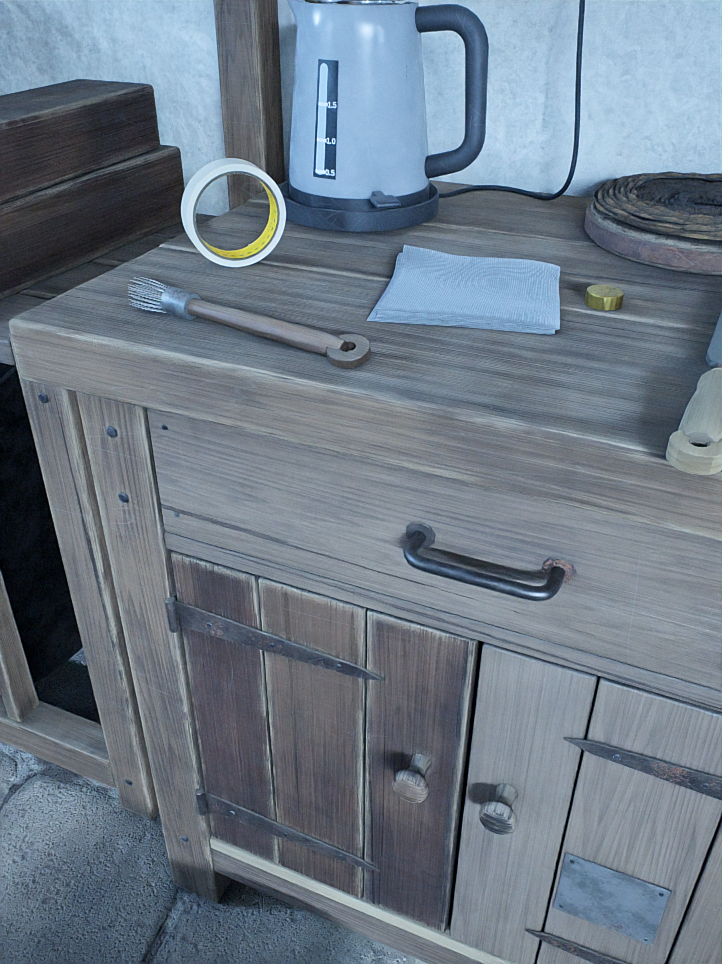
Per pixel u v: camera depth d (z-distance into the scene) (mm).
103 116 1017
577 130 934
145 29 1162
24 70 1272
